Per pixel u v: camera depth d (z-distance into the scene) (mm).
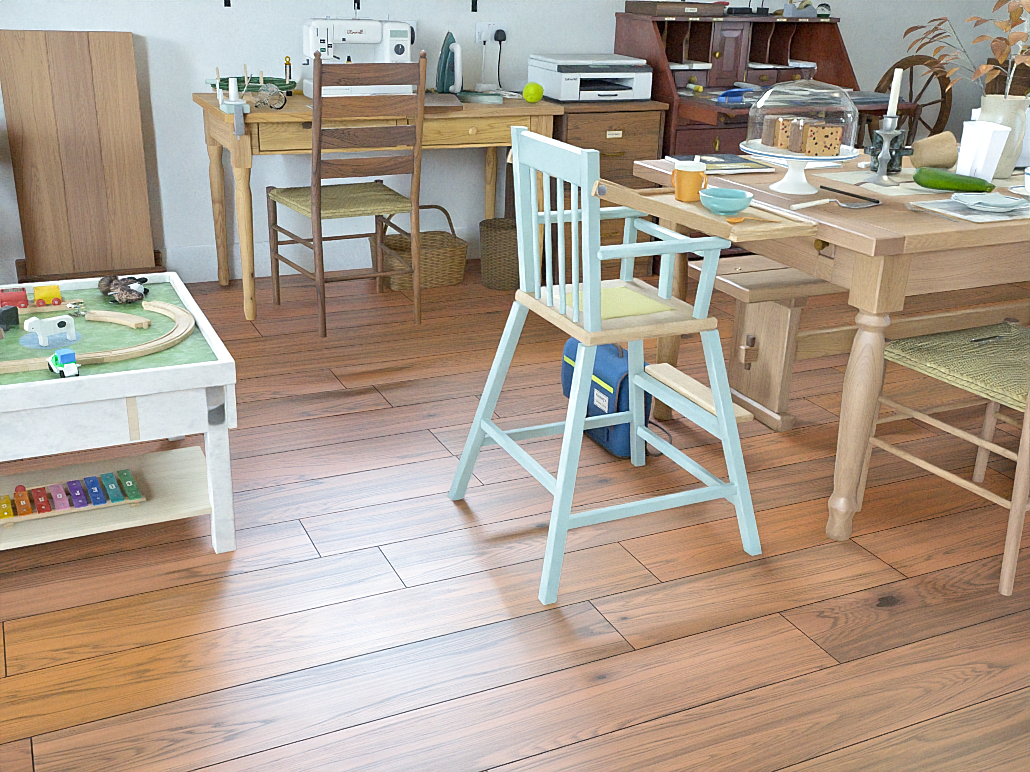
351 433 3068
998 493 2857
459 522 2603
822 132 2552
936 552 2552
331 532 2536
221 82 3906
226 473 2369
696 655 2133
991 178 2809
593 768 1824
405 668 2061
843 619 2272
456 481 2694
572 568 2422
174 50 4098
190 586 2302
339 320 4018
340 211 3740
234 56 4198
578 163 2115
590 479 2846
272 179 4422
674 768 1832
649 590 2349
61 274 4059
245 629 2163
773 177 2836
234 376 2279
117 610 2211
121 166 4044
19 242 4095
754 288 2955
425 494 2733
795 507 2739
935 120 5866
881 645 2190
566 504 2263
